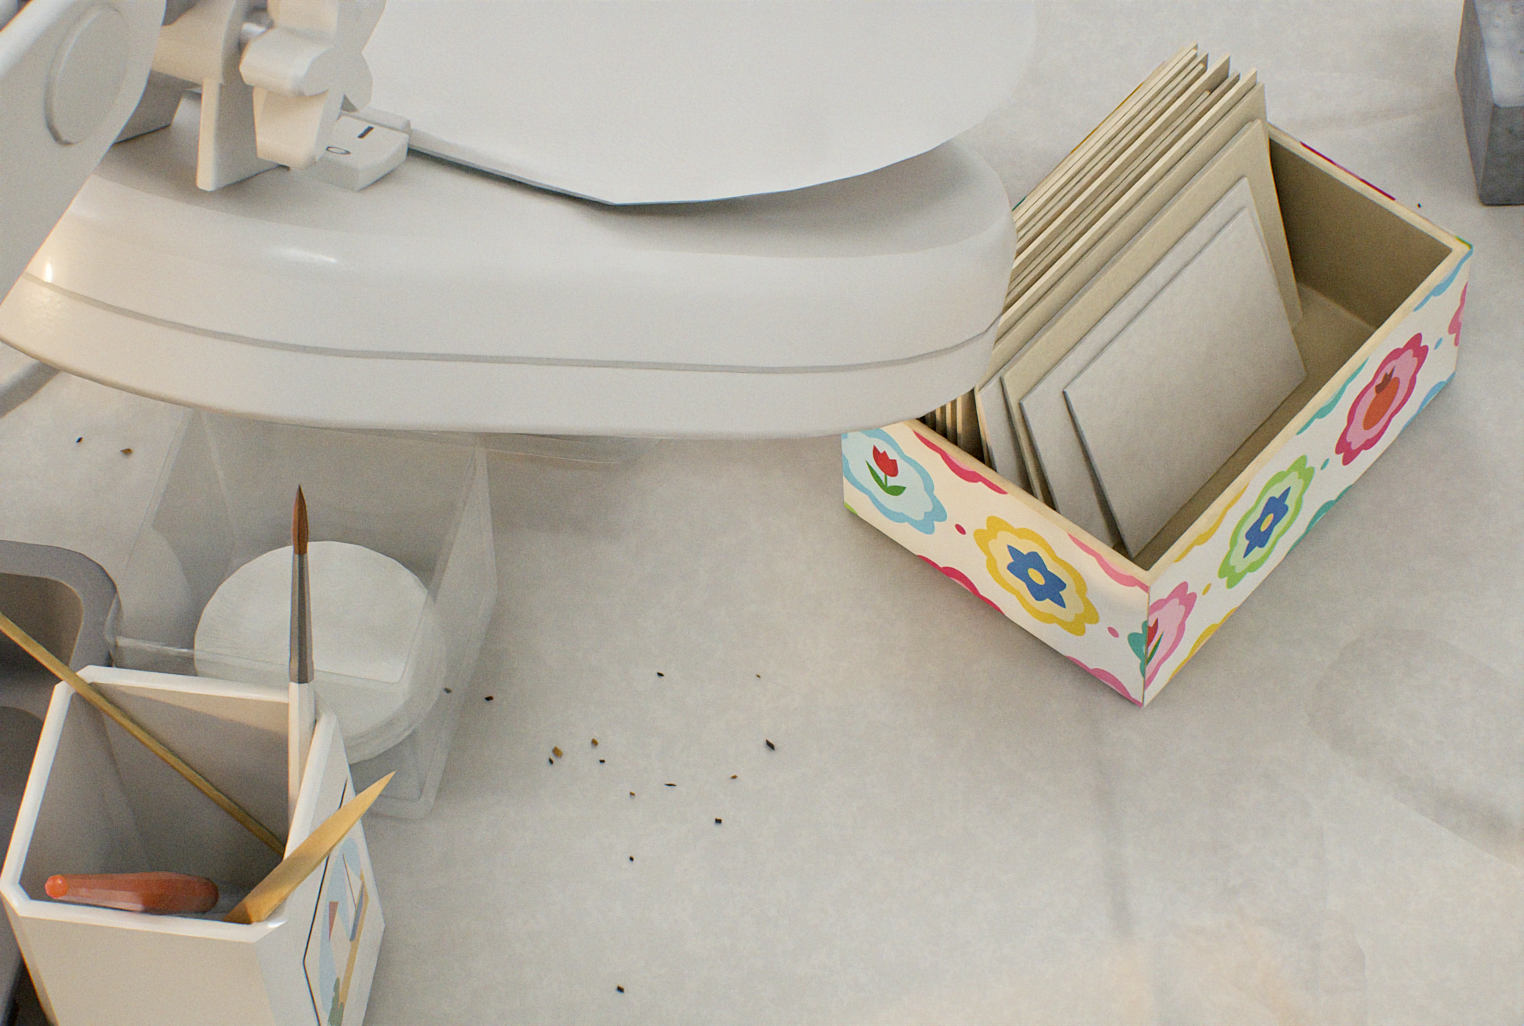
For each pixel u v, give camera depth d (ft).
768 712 3.436
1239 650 3.449
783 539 3.527
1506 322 3.620
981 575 3.454
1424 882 3.327
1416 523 3.511
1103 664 3.414
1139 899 3.327
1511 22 3.624
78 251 2.403
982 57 2.725
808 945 3.317
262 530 3.552
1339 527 3.512
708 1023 3.283
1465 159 3.717
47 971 3.062
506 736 3.432
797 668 3.458
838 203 2.663
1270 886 3.324
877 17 2.741
